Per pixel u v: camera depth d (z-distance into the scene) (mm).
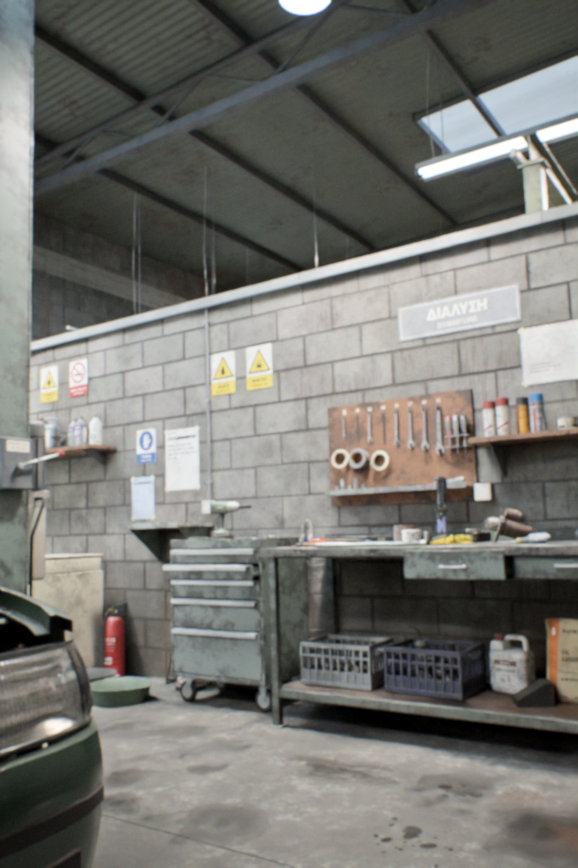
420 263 4214
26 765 1396
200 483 4996
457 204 8066
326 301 4546
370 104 6111
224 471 4888
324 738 3511
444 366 4080
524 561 3116
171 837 2428
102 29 5035
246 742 3485
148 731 3730
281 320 4726
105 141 6396
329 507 4418
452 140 6773
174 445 5151
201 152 6650
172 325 5257
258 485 4724
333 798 2732
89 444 5259
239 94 5115
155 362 5321
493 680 3509
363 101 6062
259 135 6455
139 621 5208
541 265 3825
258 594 4046
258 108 6072
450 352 4067
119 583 5347
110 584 5398
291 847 2324
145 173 6978
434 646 3778
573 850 2240
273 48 5351
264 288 4771
